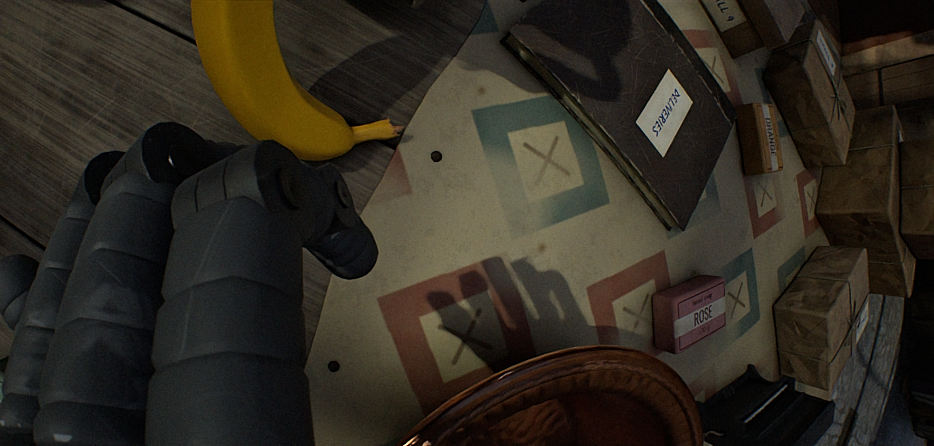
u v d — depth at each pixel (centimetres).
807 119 34.2
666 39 27.8
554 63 24.1
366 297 22.2
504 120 24.9
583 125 26.7
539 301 25.8
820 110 32.0
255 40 13.7
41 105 15.4
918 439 507.5
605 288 27.6
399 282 22.8
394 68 22.7
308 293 21.2
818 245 40.7
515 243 25.2
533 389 15.6
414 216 23.1
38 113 15.4
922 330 318.1
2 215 14.6
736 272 33.4
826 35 198.3
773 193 35.9
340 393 21.7
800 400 27.3
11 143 14.7
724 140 30.1
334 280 21.6
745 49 31.6
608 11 25.7
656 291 29.4
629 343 28.6
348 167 21.9
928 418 343.3
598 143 27.1
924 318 292.1
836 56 203.4
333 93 21.6
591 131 26.9
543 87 25.9
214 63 13.5
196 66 18.8
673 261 30.1
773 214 35.9
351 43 21.8
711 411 31.4
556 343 26.3
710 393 32.6
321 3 21.1
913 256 36.1
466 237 24.1
